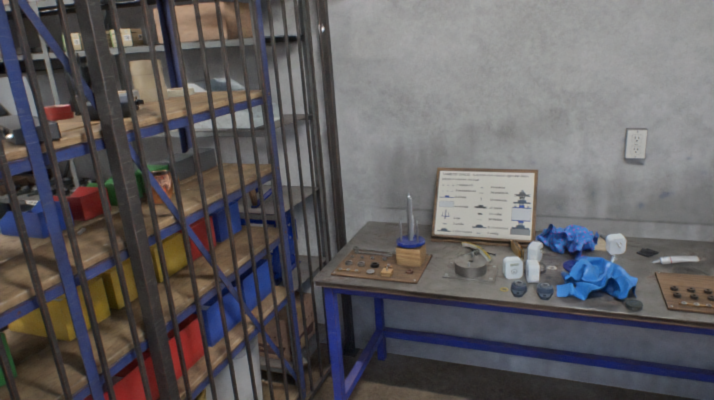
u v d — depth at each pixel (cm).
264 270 223.5
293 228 224.8
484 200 237.5
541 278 199.4
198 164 162.3
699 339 234.9
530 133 232.3
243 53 182.6
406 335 277.8
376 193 267.0
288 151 276.9
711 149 210.5
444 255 225.5
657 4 201.7
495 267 209.3
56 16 301.5
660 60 207.0
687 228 222.5
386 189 264.4
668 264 203.4
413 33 236.2
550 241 220.2
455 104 239.6
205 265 192.2
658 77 209.0
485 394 256.2
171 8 148.6
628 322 176.9
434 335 274.1
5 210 369.2
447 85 238.2
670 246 218.9
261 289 221.9
